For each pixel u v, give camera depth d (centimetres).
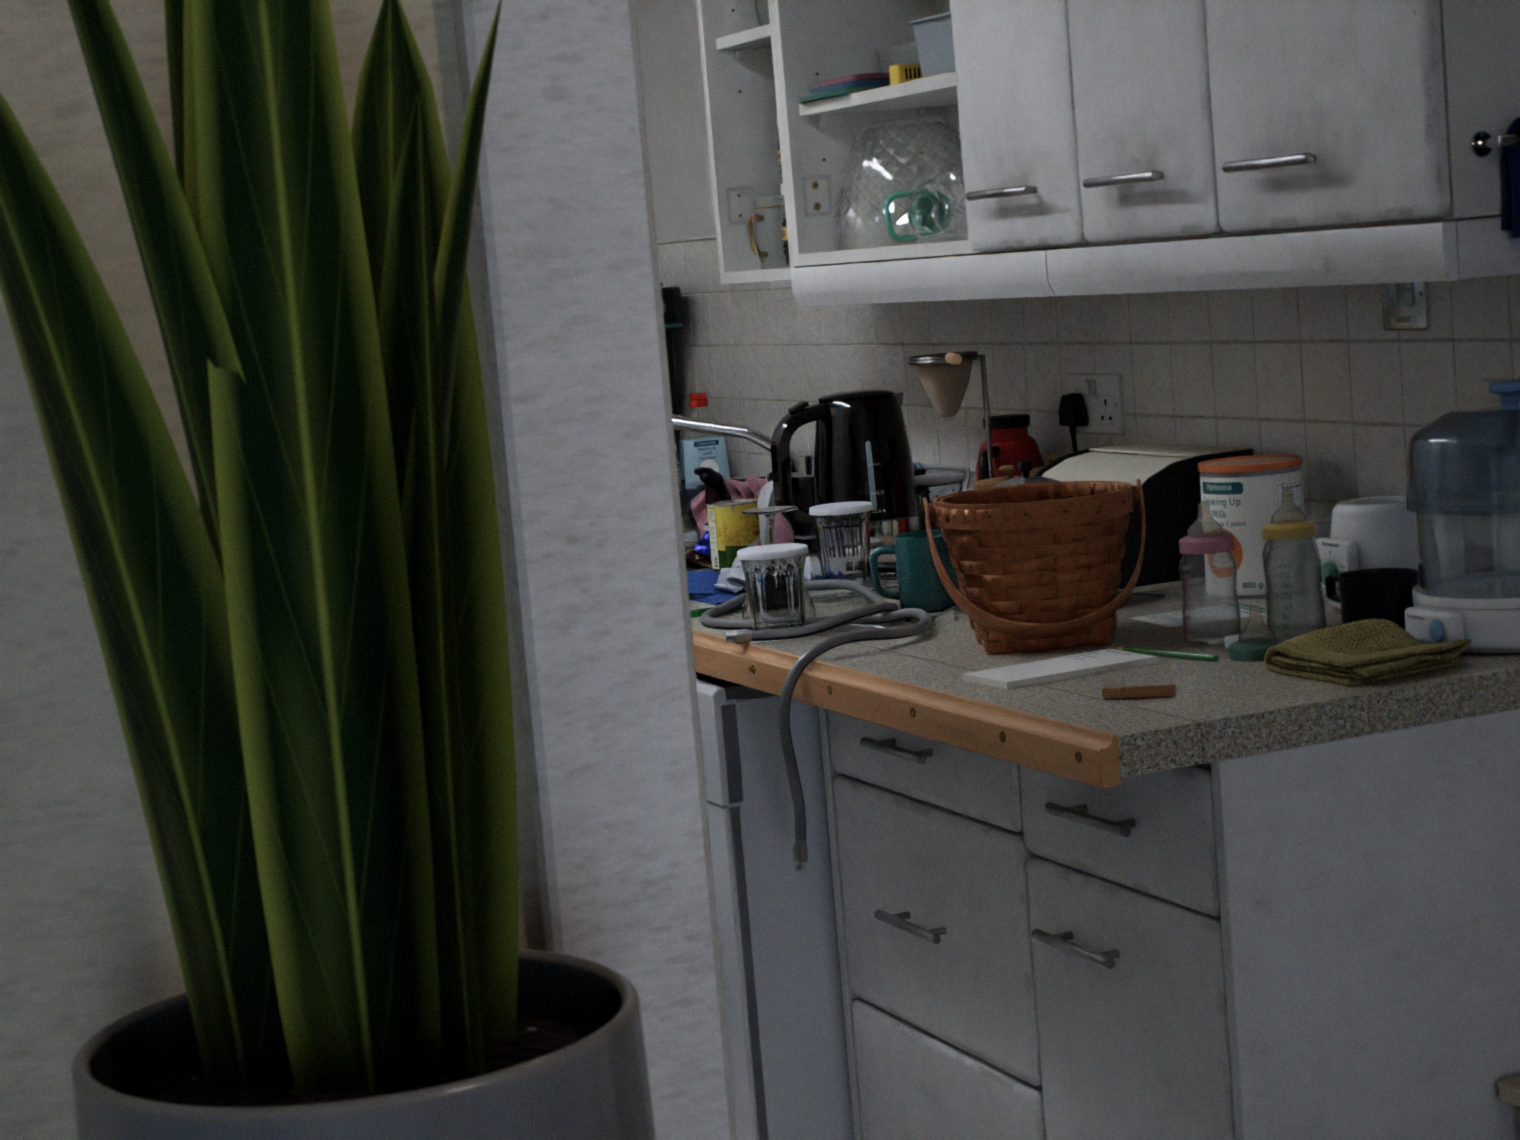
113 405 68.1
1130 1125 284.1
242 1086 71.2
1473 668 273.4
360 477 67.3
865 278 389.5
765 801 344.2
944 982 321.2
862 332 462.4
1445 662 275.2
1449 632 279.6
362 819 68.6
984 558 307.0
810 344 483.0
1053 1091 299.1
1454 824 269.7
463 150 68.8
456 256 69.3
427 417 68.3
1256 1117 263.4
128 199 65.9
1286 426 350.2
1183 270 312.2
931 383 390.3
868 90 389.0
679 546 88.8
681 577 88.8
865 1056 345.5
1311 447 345.5
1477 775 270.3
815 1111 350.5
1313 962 264.5
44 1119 83.6
